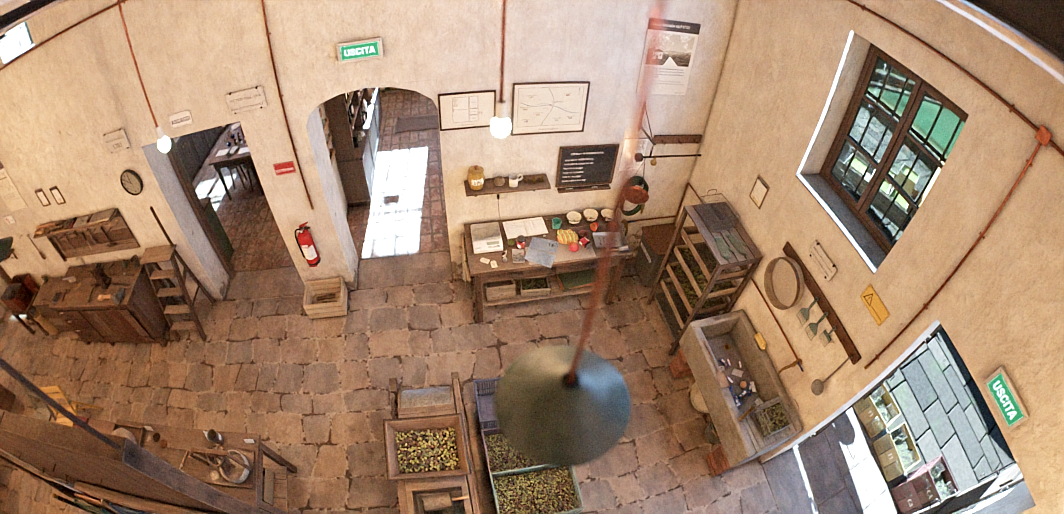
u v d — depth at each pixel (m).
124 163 2.599
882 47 1.693
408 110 7.303
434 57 2.916
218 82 2.513
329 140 4.298
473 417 3.516
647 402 3.684
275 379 3.522
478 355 3.985
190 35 2.170
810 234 2.636
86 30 1.688
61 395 2.069
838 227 2.331
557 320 4.333
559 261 3.809
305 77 2.742
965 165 1.280
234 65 2.475
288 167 3.217
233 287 4.253
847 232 2.284
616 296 4.592
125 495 1.400
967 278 1.306
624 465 3.224
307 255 3.718
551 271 3.927
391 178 5.866
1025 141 0.884
